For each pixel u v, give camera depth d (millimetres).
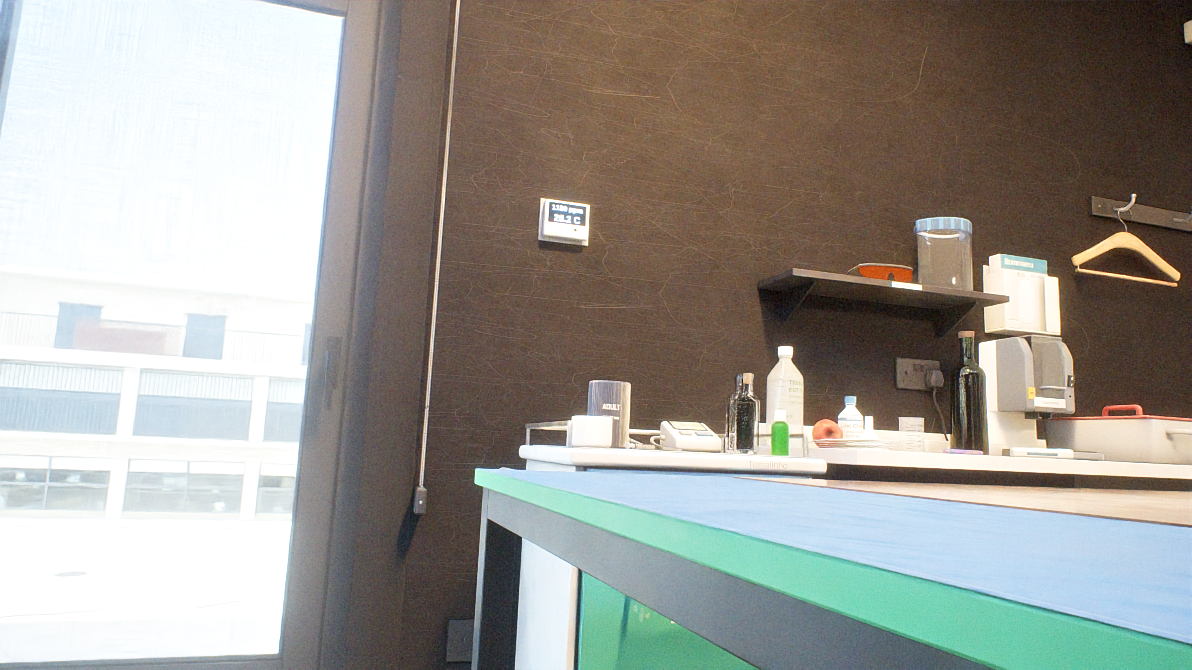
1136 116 2432
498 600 917
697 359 1858
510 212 1761
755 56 2021
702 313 1878
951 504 638
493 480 857
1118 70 2434
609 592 1202
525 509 744
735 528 353
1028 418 1841
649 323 1832
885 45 2159
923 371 2046
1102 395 2240
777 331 1936
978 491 905
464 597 1623
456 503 1642
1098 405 2231
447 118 1744
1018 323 2083
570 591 1204
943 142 2178
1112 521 517
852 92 2103
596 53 1880
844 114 2085
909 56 2180
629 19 1920
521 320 1737
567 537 605
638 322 1823
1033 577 240
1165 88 2490
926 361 2054
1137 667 167
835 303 1999
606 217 1833
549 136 1814
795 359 1941
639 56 1915
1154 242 2386
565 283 1780
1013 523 460
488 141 1767
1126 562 290
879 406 2000
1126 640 169
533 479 746
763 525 374
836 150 2062
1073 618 183
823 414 1946
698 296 1881
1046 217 2262
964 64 2240
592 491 591
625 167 1865
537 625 1389
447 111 1746
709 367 1865
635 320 1822
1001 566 262
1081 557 300
